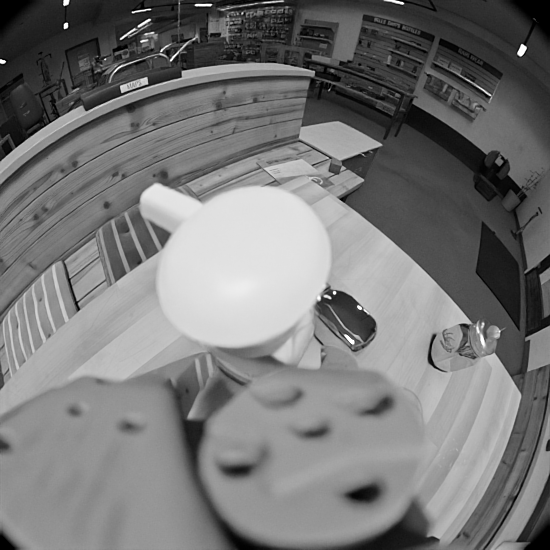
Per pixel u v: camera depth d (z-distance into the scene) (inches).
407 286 9.58
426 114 110.09
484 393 6.83
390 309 8.85
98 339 6.88
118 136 16.72
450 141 109.32
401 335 8.27
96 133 14.47
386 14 62.49
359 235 10.87
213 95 20.76
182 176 27.75
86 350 6.55
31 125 34.17
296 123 34.60
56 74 78.08
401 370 7.49
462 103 75.62
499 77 41.21
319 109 104.48
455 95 76.61
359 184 33.49
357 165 46.65
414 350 7.95
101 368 6.35
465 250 55.67
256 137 31.53
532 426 14.76
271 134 33.10
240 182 29.72
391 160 78.63
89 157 15.74
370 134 92.64
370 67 104.28
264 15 114.12
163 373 2.33
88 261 20.96
